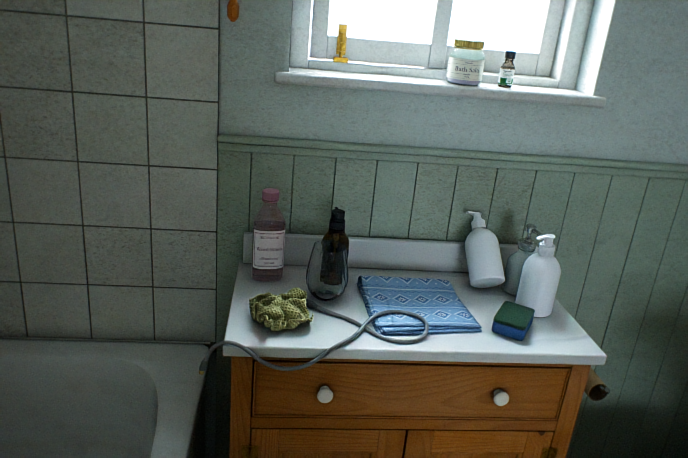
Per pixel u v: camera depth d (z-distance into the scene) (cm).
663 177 141.8
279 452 118.1
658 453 175.4
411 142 135.2
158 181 132.3
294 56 134.6
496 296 133.6
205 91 126.0
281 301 113.8
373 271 140.4
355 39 136.3
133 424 142.8
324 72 131.7
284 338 109.5
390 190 137.6
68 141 127.4
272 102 129.1
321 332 112.6
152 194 133.3
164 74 124.0
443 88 129.5
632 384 165.0
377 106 131.4
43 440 143.9
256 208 136.3
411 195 138.5
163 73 123.9
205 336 147.9
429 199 139.2
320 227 139.5
